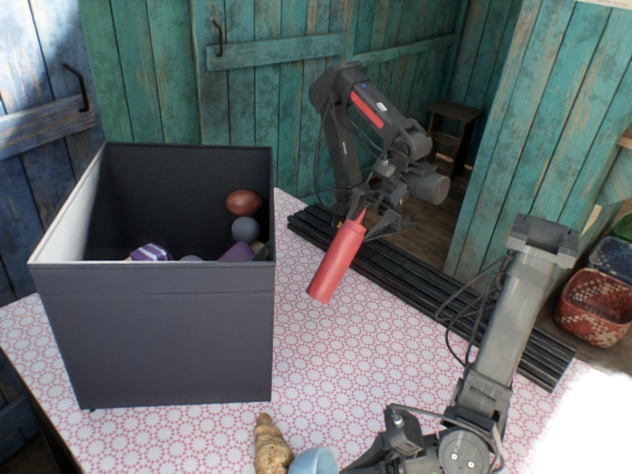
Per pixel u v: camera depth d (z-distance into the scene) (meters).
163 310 0.708
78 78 1.195
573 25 1.537
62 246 0.738
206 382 0.814
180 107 1.929
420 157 0.977
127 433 0.796
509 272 0.640
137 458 0.763
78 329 0.714
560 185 1.756
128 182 0.997
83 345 0.734
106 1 1.551
